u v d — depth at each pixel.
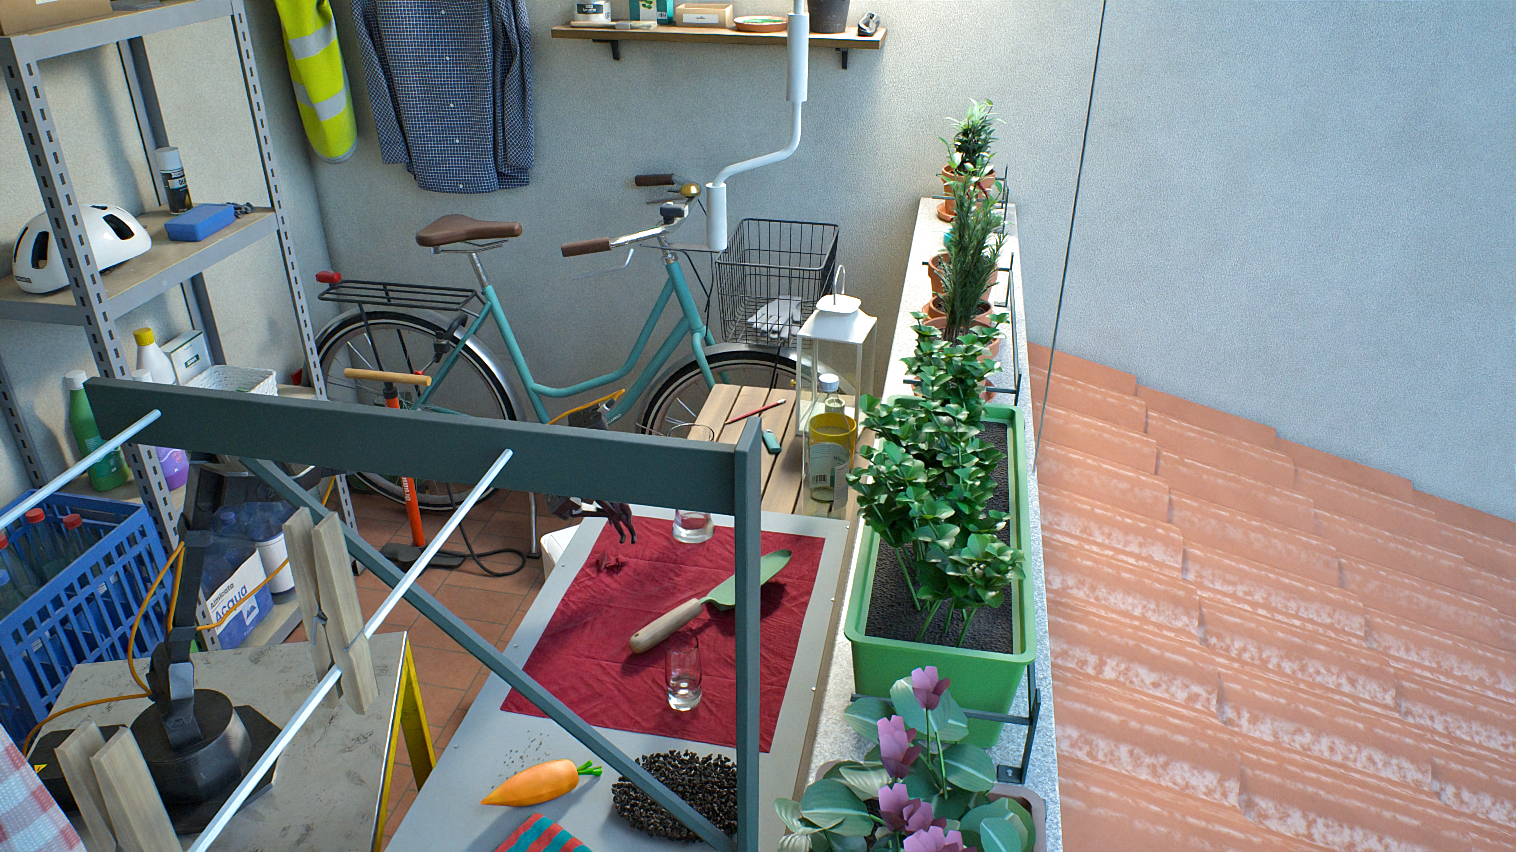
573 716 0.525
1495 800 1.752
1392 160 2.402
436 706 2.432
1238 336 2.687
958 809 0.740
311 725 1.335
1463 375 2.615
